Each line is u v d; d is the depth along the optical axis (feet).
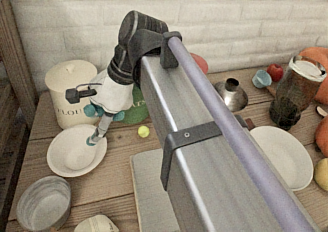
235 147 0.491
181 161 0.560
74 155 1.702
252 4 2.496
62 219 1.266
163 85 0.825
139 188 1.495
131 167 1.646
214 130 0.642
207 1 2.303
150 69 0.895
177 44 0.800
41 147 1.734
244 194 0.503
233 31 2.613
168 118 0.706
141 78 1.001
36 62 2.076
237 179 0.532
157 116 0.807
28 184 1.492
